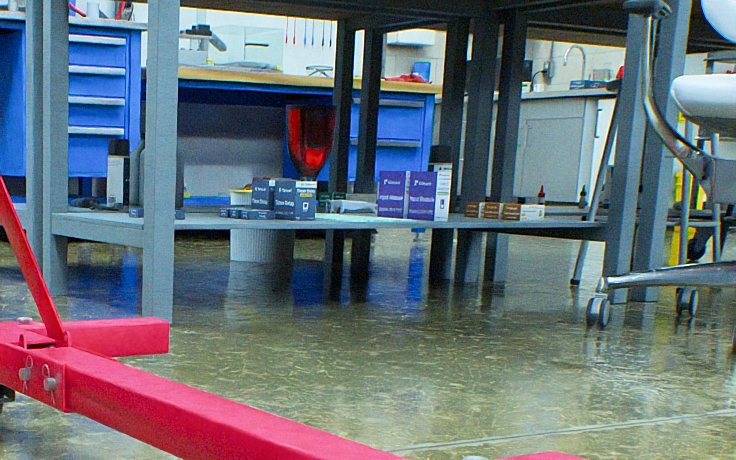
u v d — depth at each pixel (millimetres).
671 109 3044
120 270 3746
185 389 1080
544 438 1495
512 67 3510
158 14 2338
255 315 2678
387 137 5494
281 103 5765
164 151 2404
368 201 3809
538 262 4476
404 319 2665
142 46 5497
